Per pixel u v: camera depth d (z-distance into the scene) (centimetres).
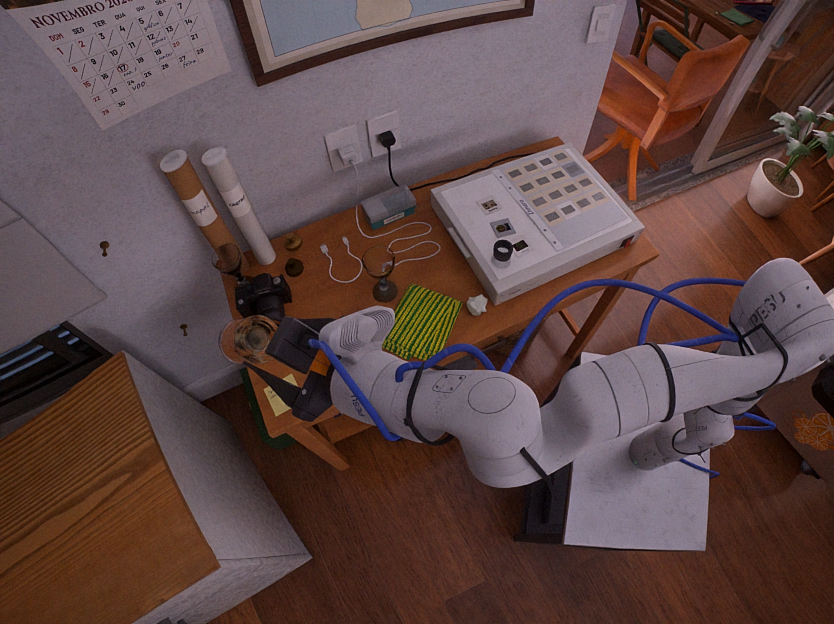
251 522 117.8
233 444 155.1
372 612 139.8
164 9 59.6
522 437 33.1
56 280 89.8
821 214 221.2
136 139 77.6
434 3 82.4
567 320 174.4
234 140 91.2
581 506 92.1
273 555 114.8
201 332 141.9
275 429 95.6
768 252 207.1
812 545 140.0
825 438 131.2
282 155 101.4
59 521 81.6
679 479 93.3
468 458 36.6
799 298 33.1
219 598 107.6
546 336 187.6
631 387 33.9
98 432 92.0
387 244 117.4
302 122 96.2
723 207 221.0
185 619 104.3
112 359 101.0
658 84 189.2
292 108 91.8
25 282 84.7
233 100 82.8
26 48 54.7
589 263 113.8
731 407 52.5
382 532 153.4
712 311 191.2
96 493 85.1
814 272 201.1
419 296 107.8
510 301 109.1
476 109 116.7
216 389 174.2
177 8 60.5
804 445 141.8
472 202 114.5
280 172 105.4
